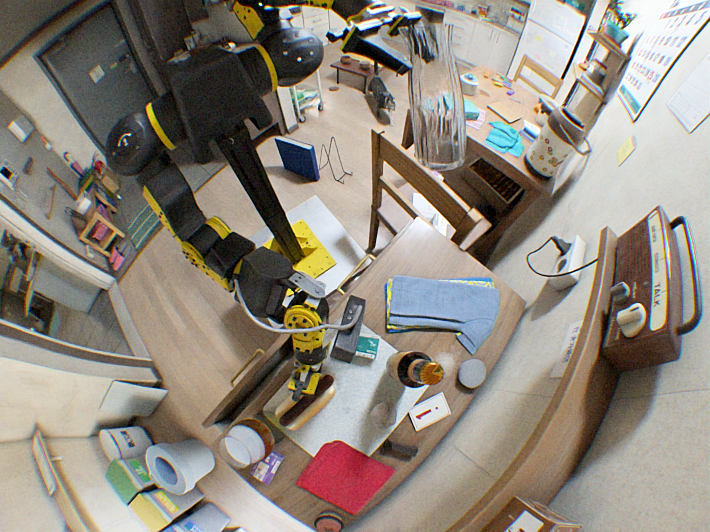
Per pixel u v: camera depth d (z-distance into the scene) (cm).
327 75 228.9
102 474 41.2
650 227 12.3
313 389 37.2
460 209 56.9
